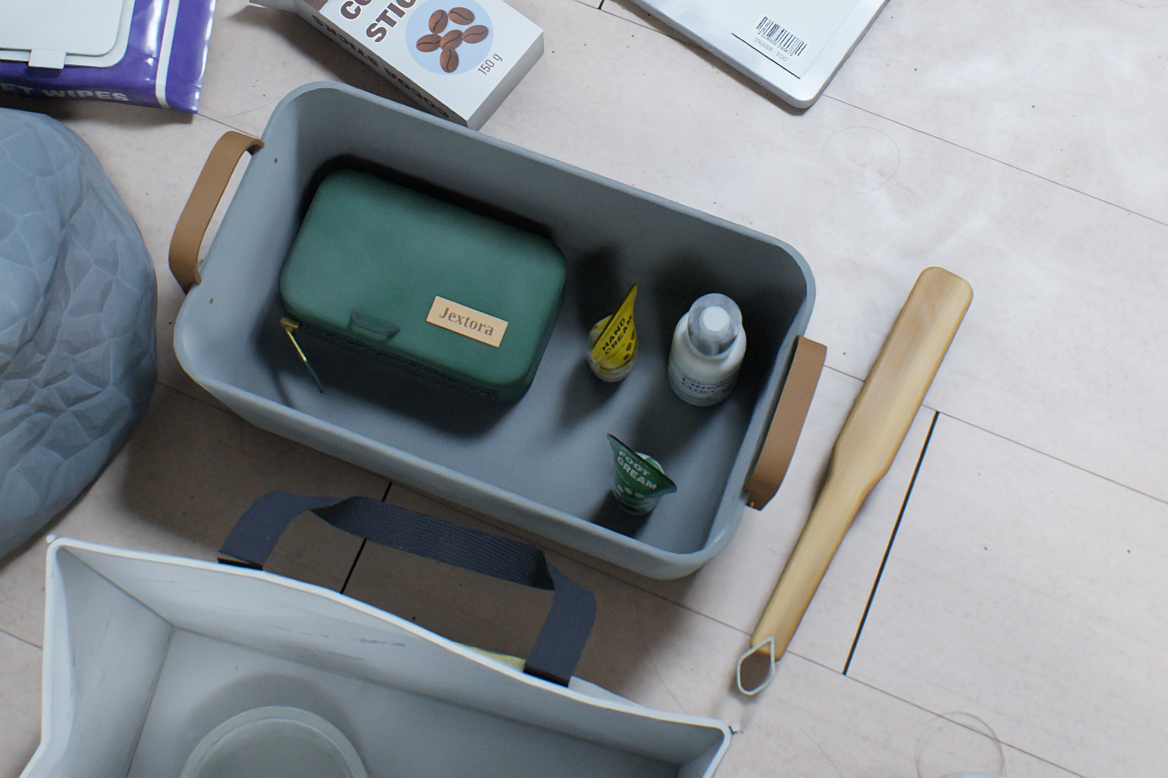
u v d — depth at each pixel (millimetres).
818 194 1467
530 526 1335
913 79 1500
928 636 1350
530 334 1356
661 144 1483
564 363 1416
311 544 1377
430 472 1248
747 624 1354
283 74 1507
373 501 1246
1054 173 1471
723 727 1042
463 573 1369
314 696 1339
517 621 1357
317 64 1510
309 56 1512
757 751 1324
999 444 1398
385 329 1345
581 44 1513
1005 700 1334
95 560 1132
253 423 1388
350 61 1510
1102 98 1492
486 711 1332
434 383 1412
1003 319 1431
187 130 1491
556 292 1371
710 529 1368
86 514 1387
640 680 1342
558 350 1420
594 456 1392
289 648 1336
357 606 1069
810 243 1453
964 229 1456
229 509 1387
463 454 1393
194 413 1412
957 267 1445
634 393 1408
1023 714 1331
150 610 1291
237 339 1399
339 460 1399
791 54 1489
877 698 1336
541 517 1251
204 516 1385
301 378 1414
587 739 1324
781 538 1375
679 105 1494
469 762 1323
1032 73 1500
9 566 1374
